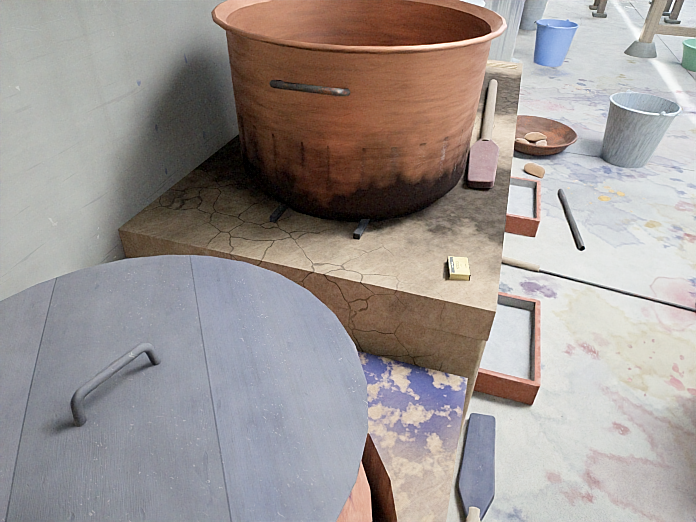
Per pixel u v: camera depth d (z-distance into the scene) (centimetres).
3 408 48.0
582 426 120.6
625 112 224.0
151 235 97.7
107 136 91.7
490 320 84.2
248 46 87.3
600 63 387.3
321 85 83.7
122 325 57.4
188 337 56.1
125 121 95.4
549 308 154.9
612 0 630.3
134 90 96.0
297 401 50.3
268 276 67.0
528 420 121.5
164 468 43.6
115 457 44.1
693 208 208.1
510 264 171.5
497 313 146.4
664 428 120.8
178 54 106.6
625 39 456.4
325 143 90.0
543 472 110.7
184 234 98.3
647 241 186.9
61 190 84.0
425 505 69.4
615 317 152.4
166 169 110.7
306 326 59.2
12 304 61.0
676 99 322.2
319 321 60.1
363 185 94.6
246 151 104.9
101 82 87.7
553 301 157.6
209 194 111.3
